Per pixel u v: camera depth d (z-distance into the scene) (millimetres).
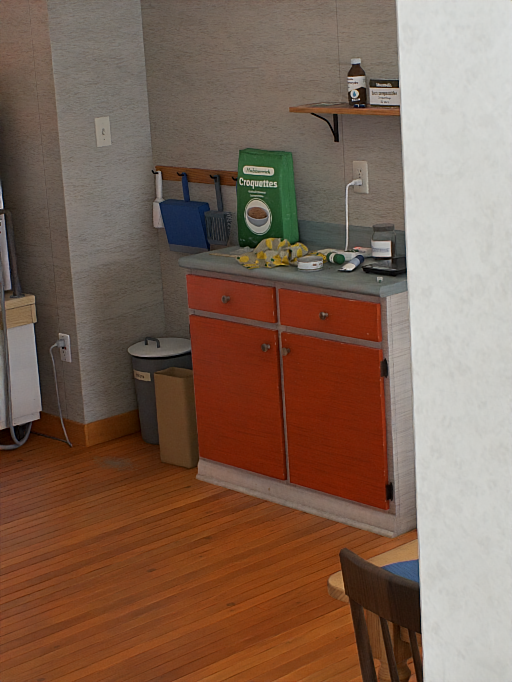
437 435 631
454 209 600
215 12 5881
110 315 6305
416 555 2899
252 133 5862
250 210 5674
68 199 6093
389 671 2561
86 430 6283
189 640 4403
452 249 605
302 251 5424
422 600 657
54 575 4953
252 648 4324
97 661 4306
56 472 6000
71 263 6142
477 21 574
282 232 5604
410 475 5105
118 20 6141
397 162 5338
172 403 5917
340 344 5089
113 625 4539
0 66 6230
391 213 5407
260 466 5524
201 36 5969
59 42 5970
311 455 5306
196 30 5984
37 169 6180
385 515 5116
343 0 5375
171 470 5934
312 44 5530
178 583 4822
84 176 6129
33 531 5366
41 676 4234
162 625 4518
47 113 6051
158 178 6278
